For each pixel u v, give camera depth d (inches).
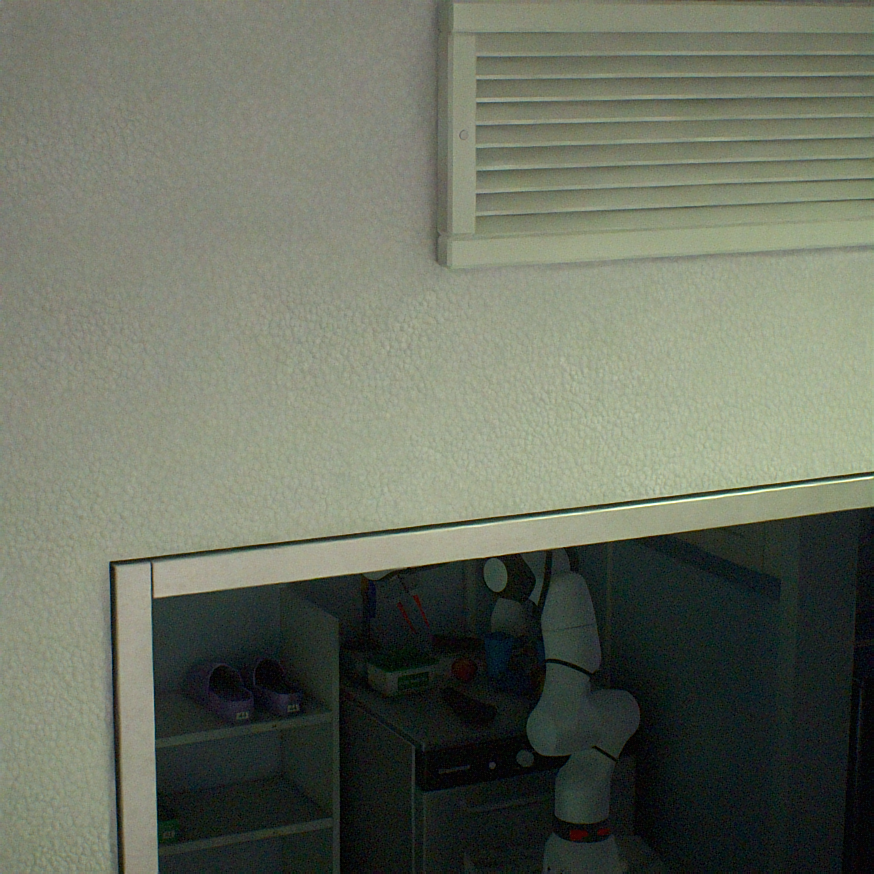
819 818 184.50
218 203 60.77
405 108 62.87
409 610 211.11
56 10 57.84
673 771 199.43
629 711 167.59
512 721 190.07
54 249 58.87
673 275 67.86
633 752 194.06
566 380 66.72
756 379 69.91
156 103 59.51
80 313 59.48
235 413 62.00
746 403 69.88
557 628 166.13
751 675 186.80
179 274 60.59
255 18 60.40
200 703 196.66
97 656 61.27
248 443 62.32
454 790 186.45
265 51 60.68
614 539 68.04
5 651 60.02
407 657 199.00
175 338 60.83
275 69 60.90
